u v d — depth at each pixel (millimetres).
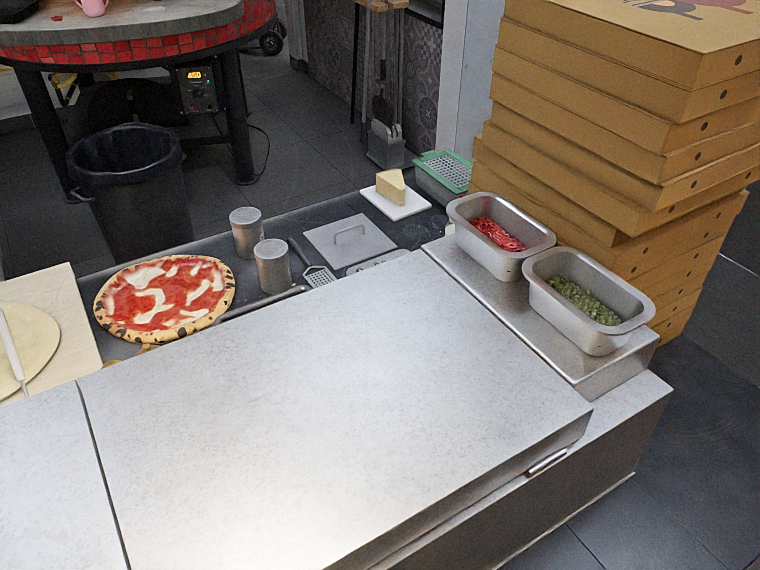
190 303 1259
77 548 580
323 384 741
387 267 922
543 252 839
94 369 1098
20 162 3624
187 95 2961
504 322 825
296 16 4527
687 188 789
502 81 920
